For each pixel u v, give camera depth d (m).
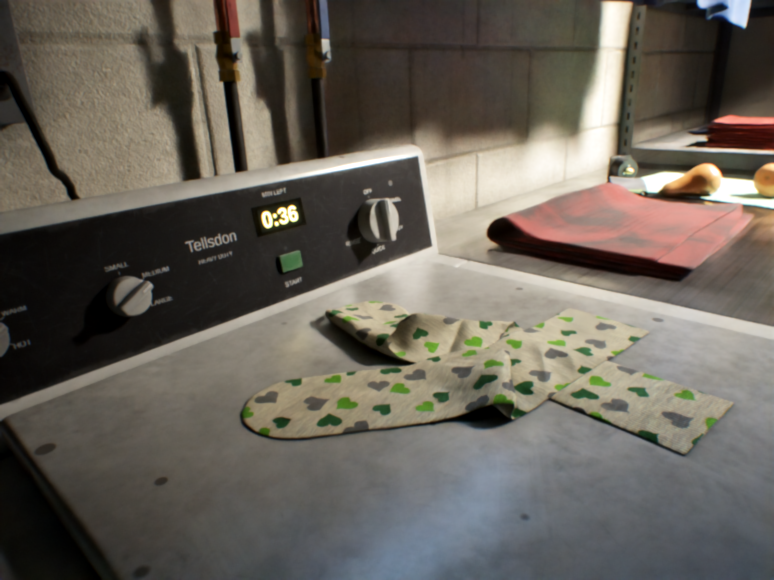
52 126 0.592
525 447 0.360
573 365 0.448
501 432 0.377
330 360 0.486
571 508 0.308
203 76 0.701
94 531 0.307
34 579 0.307
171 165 0.696
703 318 0.589
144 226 0.535
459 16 1.026
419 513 0.310
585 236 0.875
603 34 1.451
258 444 0.376
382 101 0.933
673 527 0.292
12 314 0.461
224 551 0.290
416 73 0.978
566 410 0.398
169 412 0.418
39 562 0.318
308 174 0.670
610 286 0.730
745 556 0.272
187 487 0.338
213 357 0.501
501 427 0.382
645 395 0.407
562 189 1.347
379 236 0.725
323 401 0.419
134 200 0.531
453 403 0.407
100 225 0.507
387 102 0.942
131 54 0.633
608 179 1.329
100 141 0.630
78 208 0.498
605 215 1.002
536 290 0.620
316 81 0.771
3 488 0.380
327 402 0.417
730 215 0.977
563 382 0.426
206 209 0.579
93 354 0.507
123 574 0.279
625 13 1.518
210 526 0.307
